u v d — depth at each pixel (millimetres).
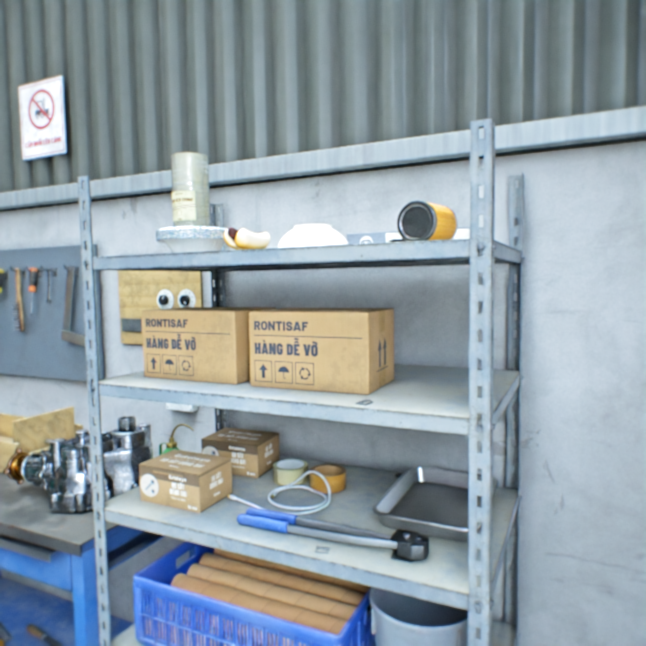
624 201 1343
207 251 1190
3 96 2350
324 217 1703
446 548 1158
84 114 2153
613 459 1396
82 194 1341
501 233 1476
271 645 1262
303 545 1182
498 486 1529
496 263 1454
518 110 1436
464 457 1565
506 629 1486
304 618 1355
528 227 1445
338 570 1105
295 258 1096
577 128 1333
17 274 2250
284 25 1720
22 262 2287
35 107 2236
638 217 1333
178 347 1384
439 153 1484
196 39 1874
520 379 1425
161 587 1390
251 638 1284
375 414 1044
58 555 1494
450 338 1558
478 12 1466
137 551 1702
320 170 1652
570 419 1434
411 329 1606
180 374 1388
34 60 2233
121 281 2082
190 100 1898
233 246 1189
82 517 1575
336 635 1183
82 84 2144
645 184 1321
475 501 969
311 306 1747
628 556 1398
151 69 1988
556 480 1460
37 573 1540
